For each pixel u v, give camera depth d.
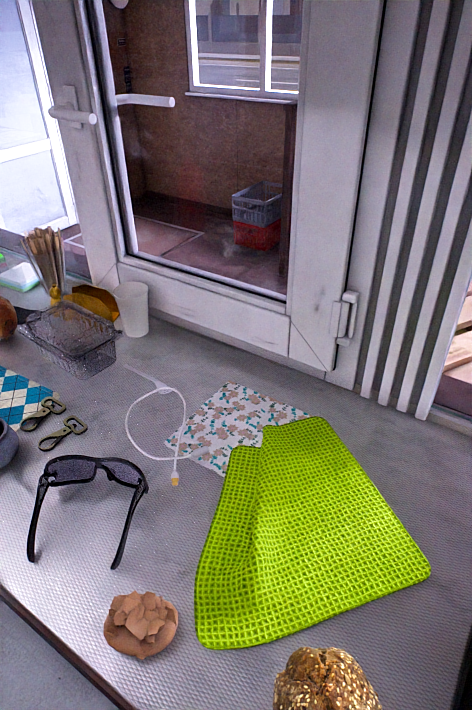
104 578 0.607
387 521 0.664
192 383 0.917
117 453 0.777
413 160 0.623
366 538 0.642
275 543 0.633
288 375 0.931
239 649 0.538
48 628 0.561
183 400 0.857
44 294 1.211
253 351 0.982
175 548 0.639
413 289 0.711
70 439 0.803
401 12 0.554
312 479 0.723
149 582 0.602
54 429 0.823
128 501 0.701
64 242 4.415
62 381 0.928
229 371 0.945
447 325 0.709
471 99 0.568
